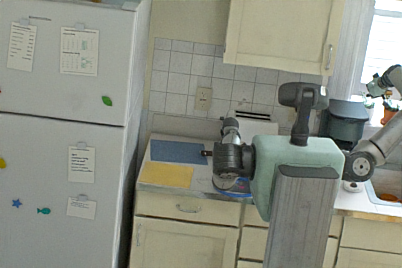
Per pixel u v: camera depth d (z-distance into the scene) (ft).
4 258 11.964
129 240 14.591
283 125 13.707
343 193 12.355
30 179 11.510
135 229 12.288
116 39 10.759
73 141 11.282
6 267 12.014
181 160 12.818
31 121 11.212
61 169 11.435
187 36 13.287
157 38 13.304
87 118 11.157
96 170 11.414
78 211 11.624
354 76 13.430
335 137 12.639
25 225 11.762
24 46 10.836
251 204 11.895
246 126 13.057
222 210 12.110
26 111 11.166
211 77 13.487
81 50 10.816
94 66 10.880
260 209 9.478
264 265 9.464
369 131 13.627
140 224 12.234
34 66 10.941
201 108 13.603
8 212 11.704
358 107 12.960
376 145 9.785
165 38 13.316
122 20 10.669
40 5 10.654
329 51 12.172
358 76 13.529
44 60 10.906
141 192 12.075
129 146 12.090
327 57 12.205
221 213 12.128
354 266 12.349
